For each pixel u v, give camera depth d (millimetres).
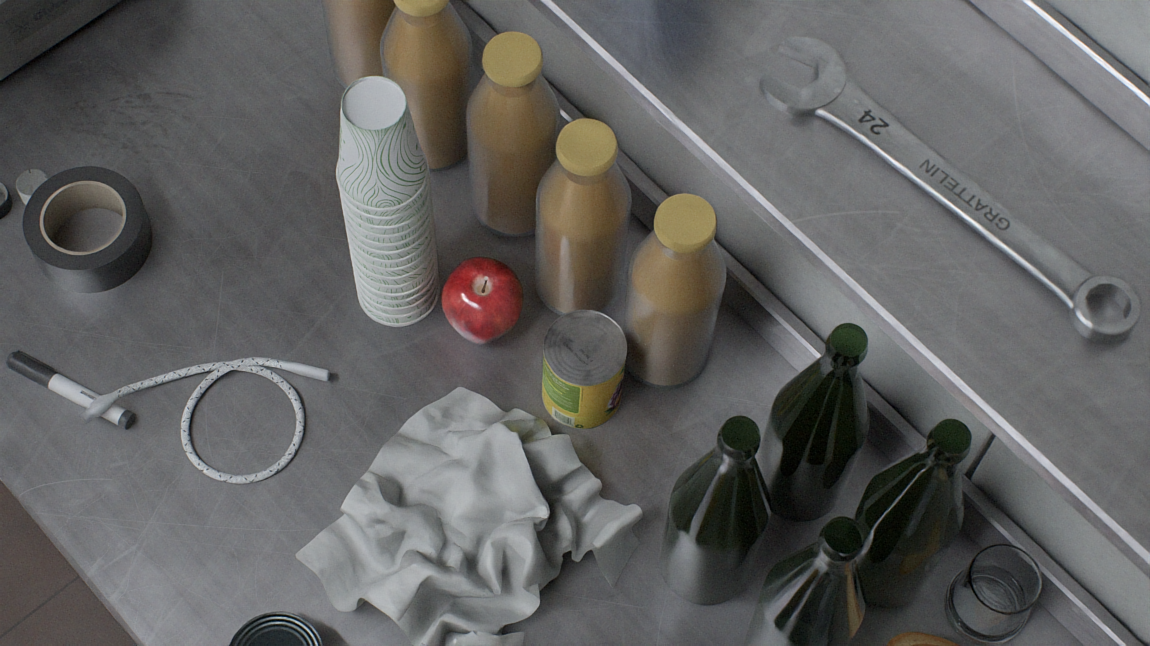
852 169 1147
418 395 1750
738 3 1200
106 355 1760
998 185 1144
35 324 1773
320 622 1650
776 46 1186
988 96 1173
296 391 1749
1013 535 1638
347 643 1642
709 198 1729
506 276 1715
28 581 2592
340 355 1766
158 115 1880
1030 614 1669
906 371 1635
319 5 1944
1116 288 1101
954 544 1697
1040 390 1084
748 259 1746
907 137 1147
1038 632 1662
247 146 1866
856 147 1154
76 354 1760
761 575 1679
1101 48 1143
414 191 1580
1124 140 1161
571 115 1821
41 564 2603
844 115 1154
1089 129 1164
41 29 1865
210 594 1659
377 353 1768
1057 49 1164
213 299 1789
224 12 1938
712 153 1151
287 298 1792
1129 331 1091
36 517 1689
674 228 1541
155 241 1816
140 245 1779
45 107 1881
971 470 1672
